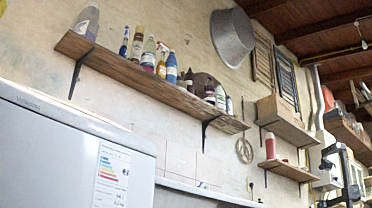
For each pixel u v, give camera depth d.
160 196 1.256
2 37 1.410
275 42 3.831
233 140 2.493
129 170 0.849
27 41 1.514
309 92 4.123
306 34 3.499
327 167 2.233
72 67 1.675
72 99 1.610
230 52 2.766
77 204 0.704
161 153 1.907
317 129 3.593
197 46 2.595
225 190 2.217
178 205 1.309
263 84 3.199
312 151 3.394
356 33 3.419
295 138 3.063
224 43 2.759
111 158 0.821
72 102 1.604
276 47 3.818
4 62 1.383
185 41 2.502
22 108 0.687
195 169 2.064
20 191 0.615
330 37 3.636
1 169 0.601
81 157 0.759
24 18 1.538
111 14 2.025
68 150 0.740
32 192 0.635
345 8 3.083
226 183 2.252
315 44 3.858
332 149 2.234
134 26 2.144
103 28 1.934
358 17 3.018
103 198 0.760
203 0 2.948
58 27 1.688
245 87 2.914
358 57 3.869
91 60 1.698
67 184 0.705
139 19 2.206
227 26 2.761
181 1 2.672
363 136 4.483
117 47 1.966
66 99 1.583
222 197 1.456
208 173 2.139
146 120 1.931
